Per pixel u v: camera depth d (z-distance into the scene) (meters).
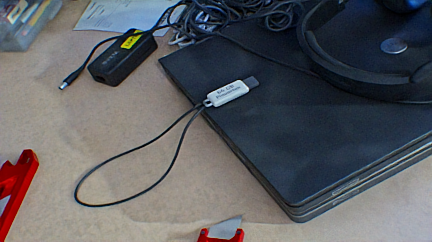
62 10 0.812
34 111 0.666
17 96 0.693
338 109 0.503
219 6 0.685
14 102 0.686
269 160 0.479
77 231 0.529
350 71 0.490
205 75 0.573
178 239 0.500
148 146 0.587
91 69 0.658
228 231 0.489
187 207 0.522
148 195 0.542
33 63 0.735
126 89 0.659
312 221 0.484
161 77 0.660
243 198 0.516
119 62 0.655
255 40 0.595
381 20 0.575
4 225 0.541
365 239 0.462
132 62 0.670
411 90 0.471
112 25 0.755
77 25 0.773
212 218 0.508
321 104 0.511
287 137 0.492
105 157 0.589
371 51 0.546
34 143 0.627
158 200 0.535
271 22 0.591
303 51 0.532
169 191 0.540
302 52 0.566
